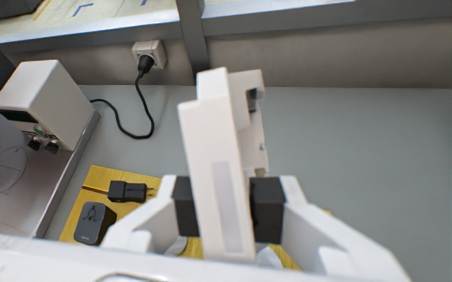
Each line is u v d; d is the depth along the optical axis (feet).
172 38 1.889
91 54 2.422
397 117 1.372
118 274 0.178
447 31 1.299
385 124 1.375
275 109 1.659
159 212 0.276
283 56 1.743
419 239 1.087
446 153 1.212
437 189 1.153
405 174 1.226
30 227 1.741
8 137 2.388
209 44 1.870
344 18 1.376
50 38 2.358
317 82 1.827
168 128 1.892
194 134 0.235
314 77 1.800
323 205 1.278
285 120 1.593
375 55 1.528
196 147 0.237
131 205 1.657
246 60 1.877
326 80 1.788
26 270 0.197
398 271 0.169
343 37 1.501
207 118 0.229
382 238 1.132
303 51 1.661
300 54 1.687
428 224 1.102
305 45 1.622
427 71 1.506
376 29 1.407
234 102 0.345
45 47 2.500
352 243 0.193
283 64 1.797
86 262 0.194
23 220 1.795
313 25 1.461
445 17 1.252
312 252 0.227
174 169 1.693
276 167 1.461
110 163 1.912
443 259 1.028
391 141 1.321
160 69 2.278
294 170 1.416
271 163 1.483
